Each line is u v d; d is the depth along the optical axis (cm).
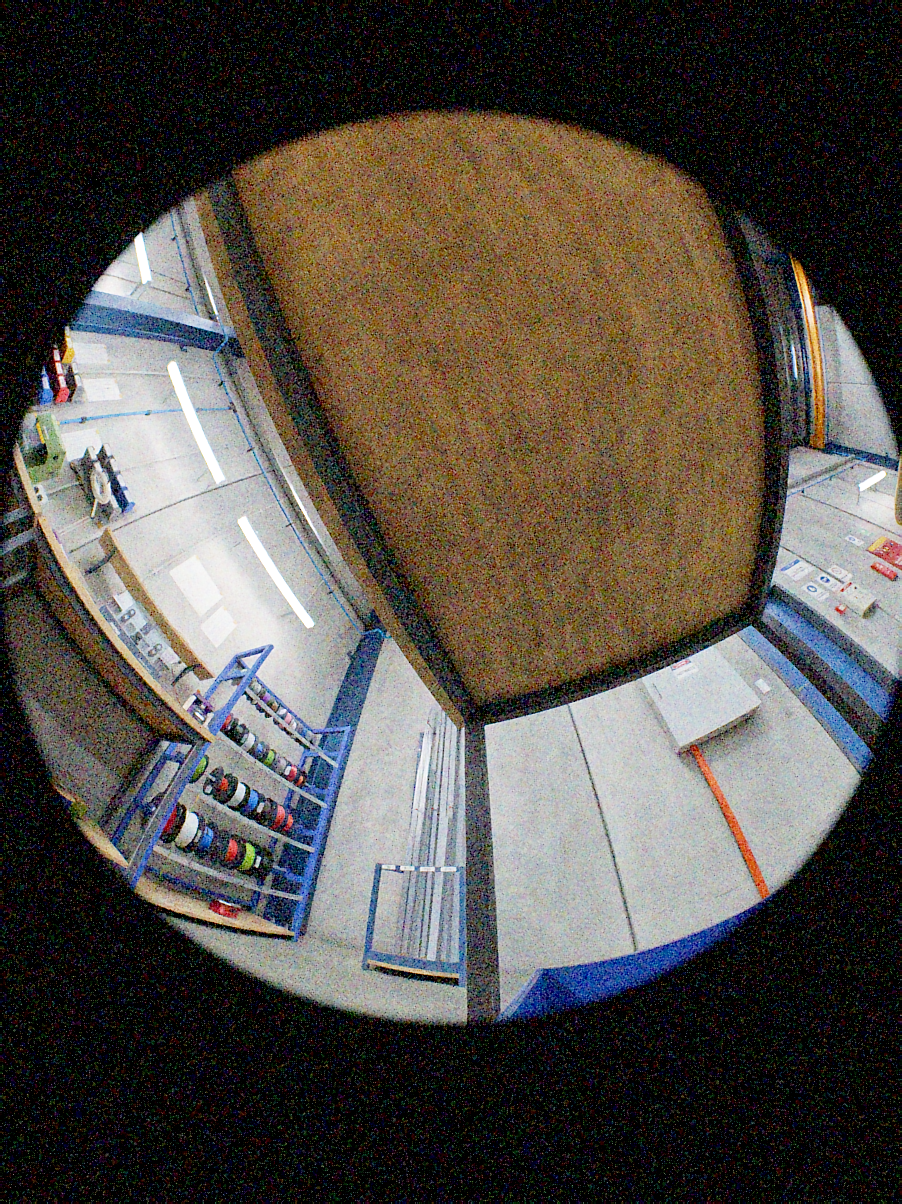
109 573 99.4
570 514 39.9
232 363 227.2
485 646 52.0
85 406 79.4
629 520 40.1
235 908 60.9
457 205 19.4
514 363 30.5
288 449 35.4
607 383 30.9
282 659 230.8
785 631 37.2
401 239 22.0
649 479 36.8
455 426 34.5
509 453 36.1
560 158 13.8
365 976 45.0
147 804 63.9
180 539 159.1
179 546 157.2
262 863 97.1
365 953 59.6
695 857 73.9
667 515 39.4
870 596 95.1
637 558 43.2
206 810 103.3
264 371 29.7
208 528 188.4
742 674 144.0
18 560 41.0
